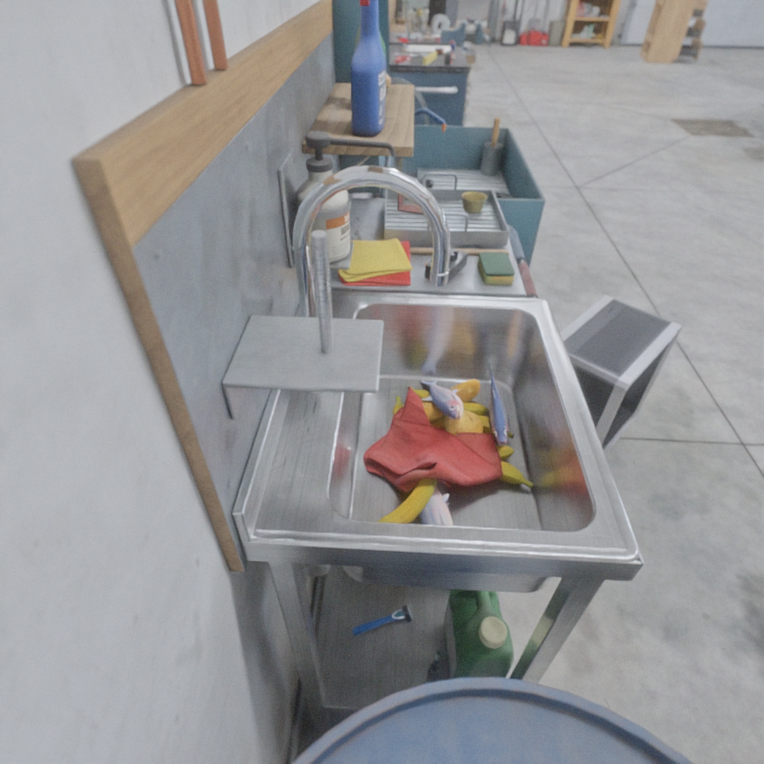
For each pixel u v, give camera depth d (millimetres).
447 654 1159
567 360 896
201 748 583
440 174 1360
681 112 5771
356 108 888
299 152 875
